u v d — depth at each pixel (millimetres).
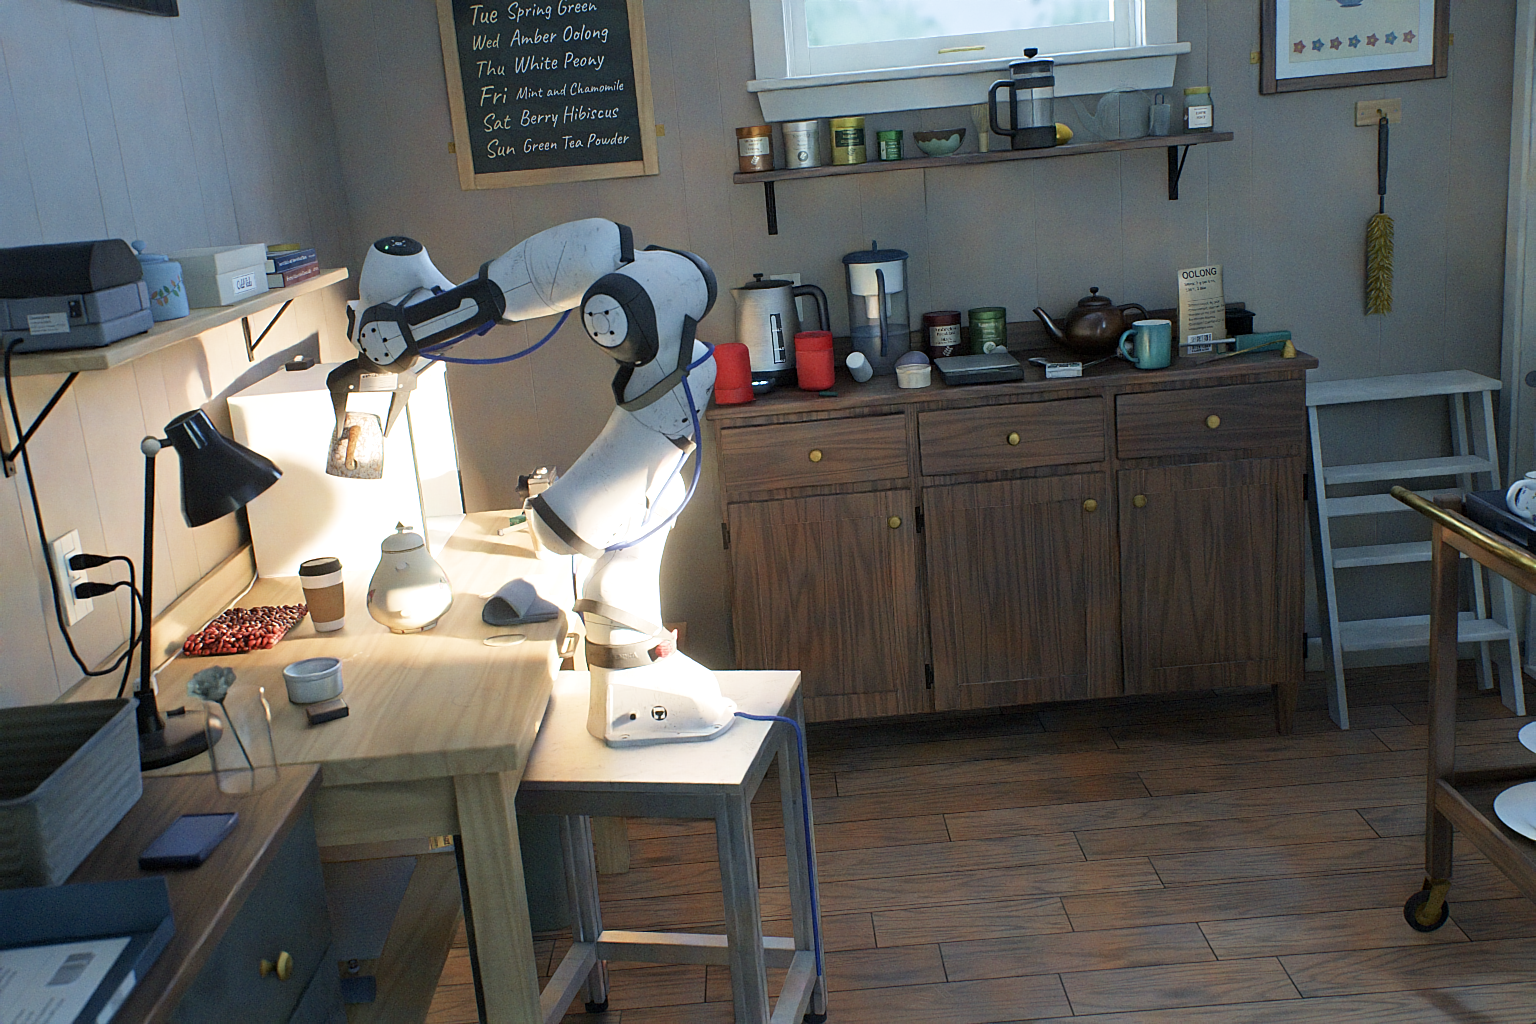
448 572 2564
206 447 1824
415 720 1909
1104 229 3542
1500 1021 2372
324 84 3399
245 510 2661
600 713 2177
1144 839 3028
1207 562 3303
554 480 2752
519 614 2249
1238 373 3177
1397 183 3529
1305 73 3452
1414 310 3603
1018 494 3250
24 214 1957
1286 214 3541
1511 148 3480
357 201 3494
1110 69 3438
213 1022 1371
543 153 3463
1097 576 3298
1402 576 3766
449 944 2224
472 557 2645
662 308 1922
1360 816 3051
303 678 1989
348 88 3432
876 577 3298
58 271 1767
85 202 2136
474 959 2160
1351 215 3545
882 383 3314
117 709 1637
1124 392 3219
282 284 2454
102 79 2230
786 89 3436
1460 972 2506
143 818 1594
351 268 3486
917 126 3476
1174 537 3288
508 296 2021
